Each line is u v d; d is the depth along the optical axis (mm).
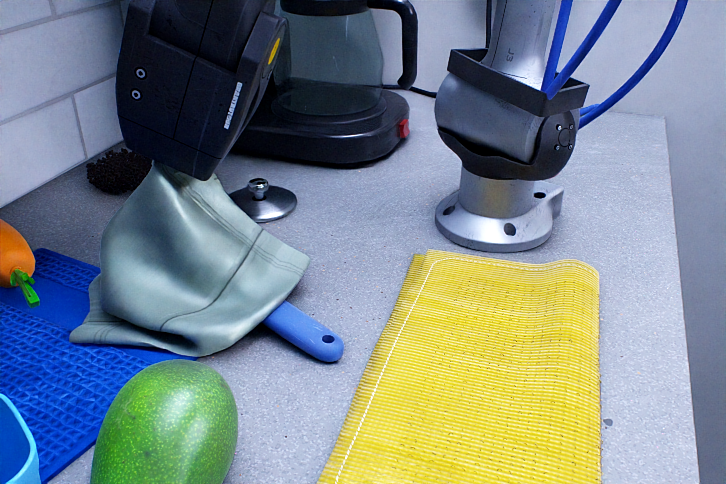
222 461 325
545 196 609
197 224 467
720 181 887
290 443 386
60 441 383
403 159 746
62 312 491
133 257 476
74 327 475
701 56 824
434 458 370
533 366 432
